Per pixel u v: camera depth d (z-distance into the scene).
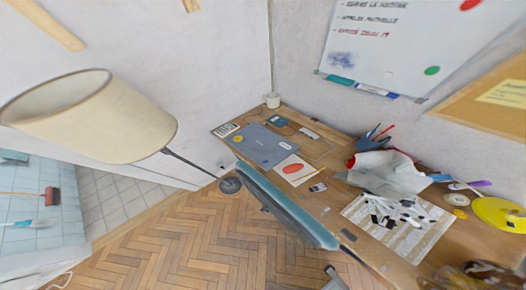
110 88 0.288
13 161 1.351
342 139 0.677
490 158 0.419
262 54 0.671
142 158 0.394
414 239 0.435
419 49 0.351
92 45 0.373
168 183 1.023
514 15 0.248
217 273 1.010
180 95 0.602
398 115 0.505
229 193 1.311
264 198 0.422
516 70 0.283
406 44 0.360
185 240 1.160
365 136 0.566
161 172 0.911
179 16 0.422
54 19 0.306
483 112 0.354
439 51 0.333
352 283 0.886
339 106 0.648
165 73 0.512
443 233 0.433
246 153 0.689
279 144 0.690
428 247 0.420
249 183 0.431
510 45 0.274
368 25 0.382
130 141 0.344
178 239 1.172
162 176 0.924
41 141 0.452
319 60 0.541
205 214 1.254
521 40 0.264
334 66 0.523
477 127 0.378
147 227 1.263
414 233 0.443
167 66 0.499
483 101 0.341
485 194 0.476
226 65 0.615
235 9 0.484
